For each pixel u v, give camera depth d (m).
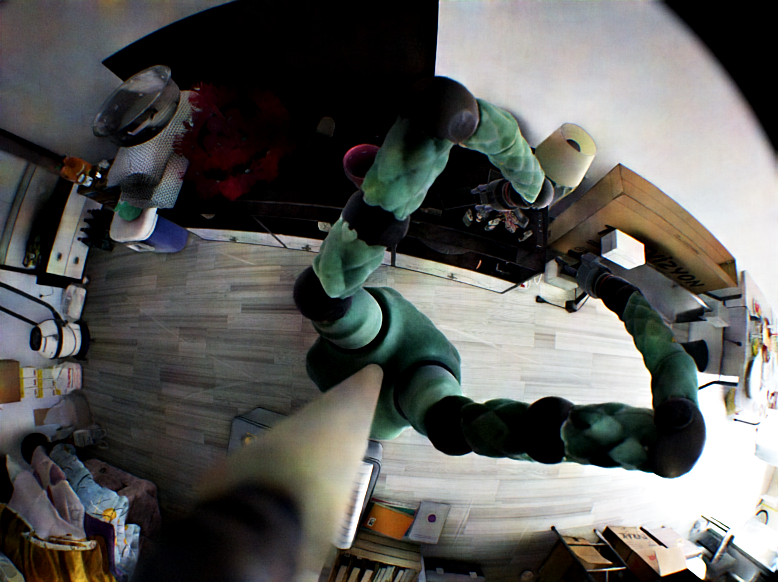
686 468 0.136
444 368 0.651
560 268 1.143
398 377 0.655
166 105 0.665
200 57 0.626
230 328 1.681
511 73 0.492
